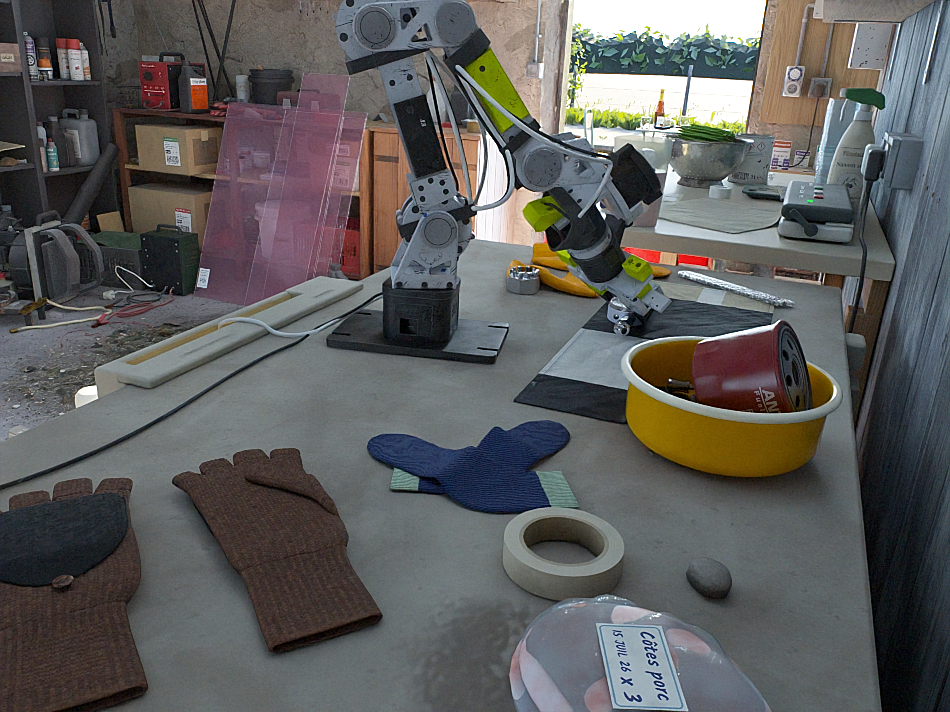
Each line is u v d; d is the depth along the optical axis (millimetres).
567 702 383
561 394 849
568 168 908
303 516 578
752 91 3806
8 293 3547
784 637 503
